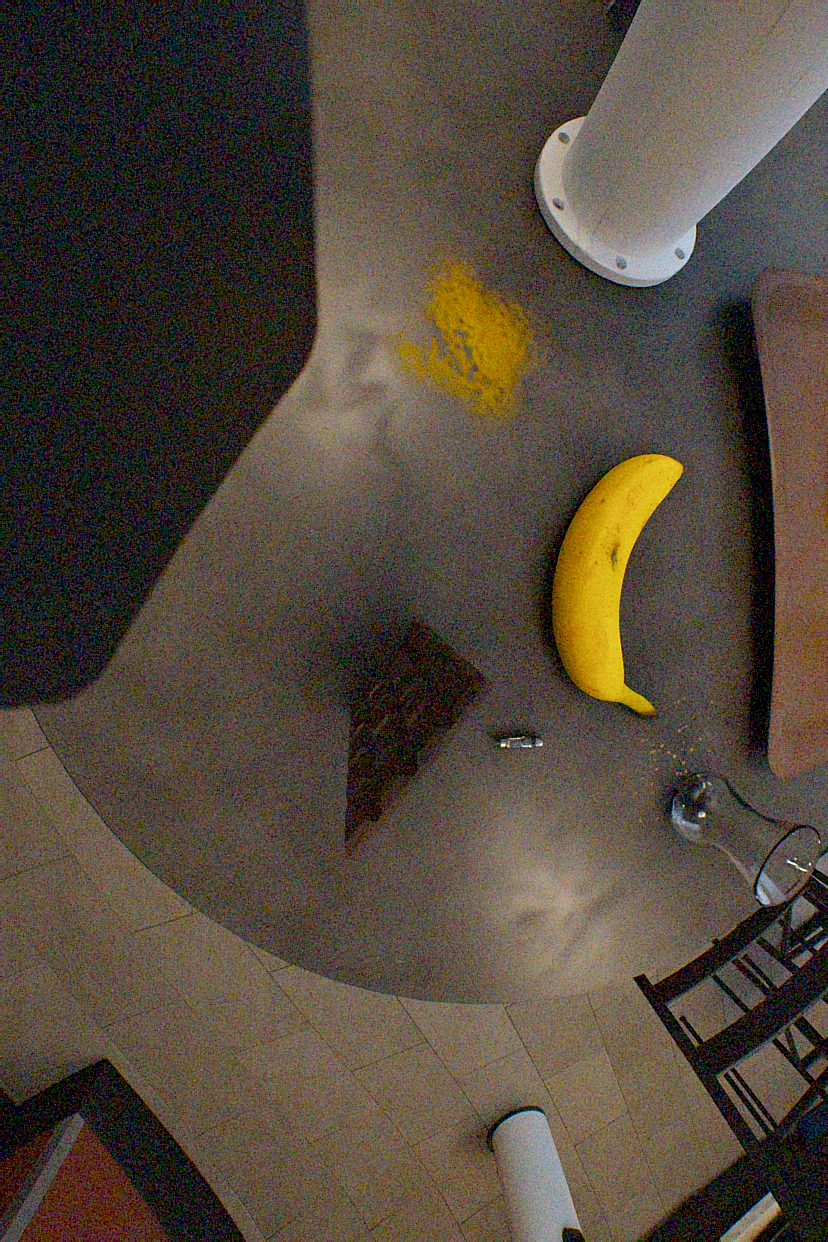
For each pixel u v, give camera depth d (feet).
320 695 0.736
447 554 0.750
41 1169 2.626
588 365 0.759
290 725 0.732
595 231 0.685
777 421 0.782
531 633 0.799
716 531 0.857
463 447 0.733
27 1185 2.590
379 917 0.813
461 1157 4.217
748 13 0.372
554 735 0.835
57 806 2.869
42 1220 2.583
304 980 3.454
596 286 0.743
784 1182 1.215
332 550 0.712
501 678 0.798
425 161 0.653
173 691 0.687
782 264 0.824
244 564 0.687
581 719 0.843
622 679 0.772
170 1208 3.213
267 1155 3.656
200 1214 3.411
